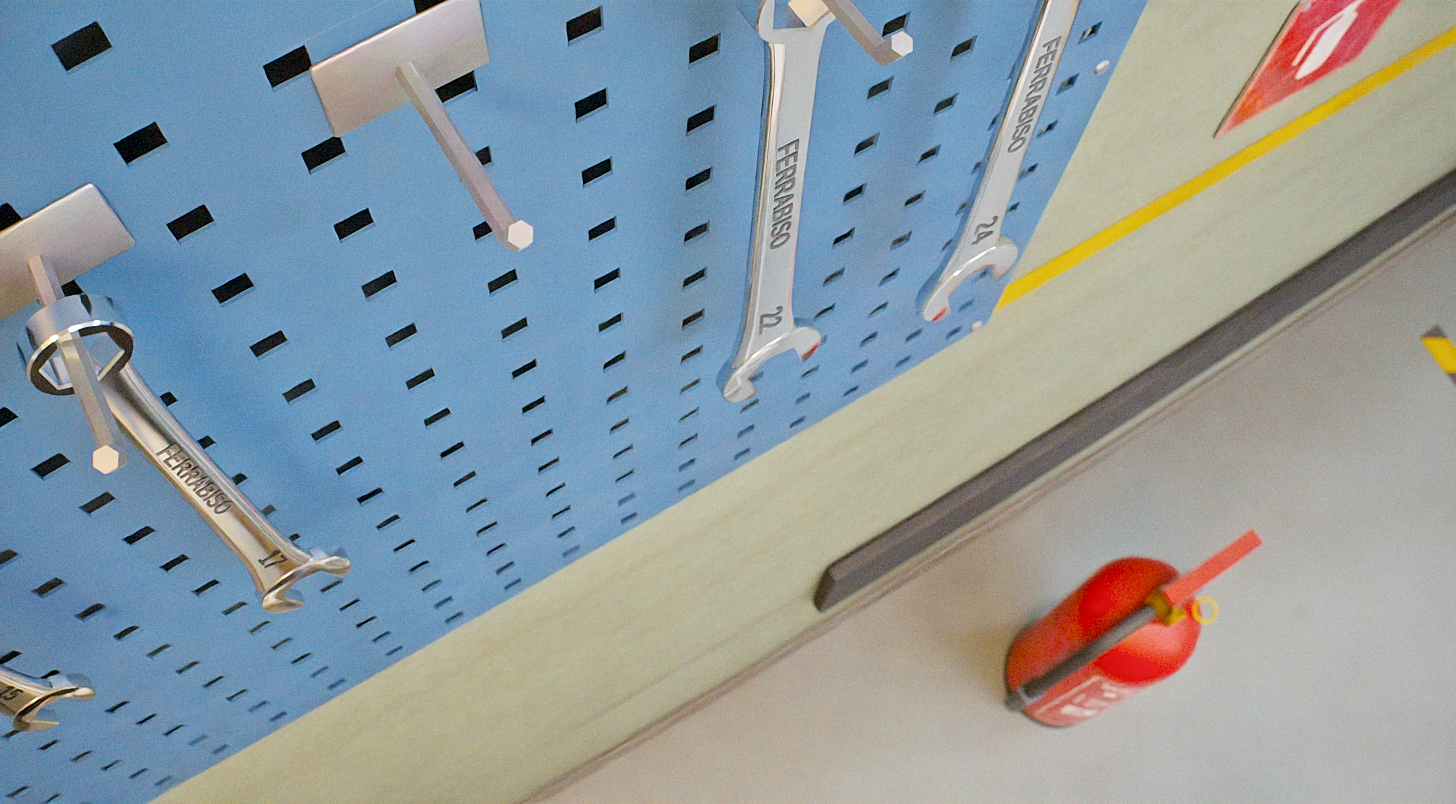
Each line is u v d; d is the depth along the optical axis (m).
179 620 0.536
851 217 0.572
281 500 0.495
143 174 0.300
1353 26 0.815
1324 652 1.880
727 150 0.458
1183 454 1.984
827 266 0.607
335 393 0.448
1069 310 1.054
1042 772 1.811
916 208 0.606
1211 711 1.846
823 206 0.545
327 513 0.530
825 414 0.821
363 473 0.517
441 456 0.604
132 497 0.427
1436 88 1.148
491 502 0.626
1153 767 1.816
